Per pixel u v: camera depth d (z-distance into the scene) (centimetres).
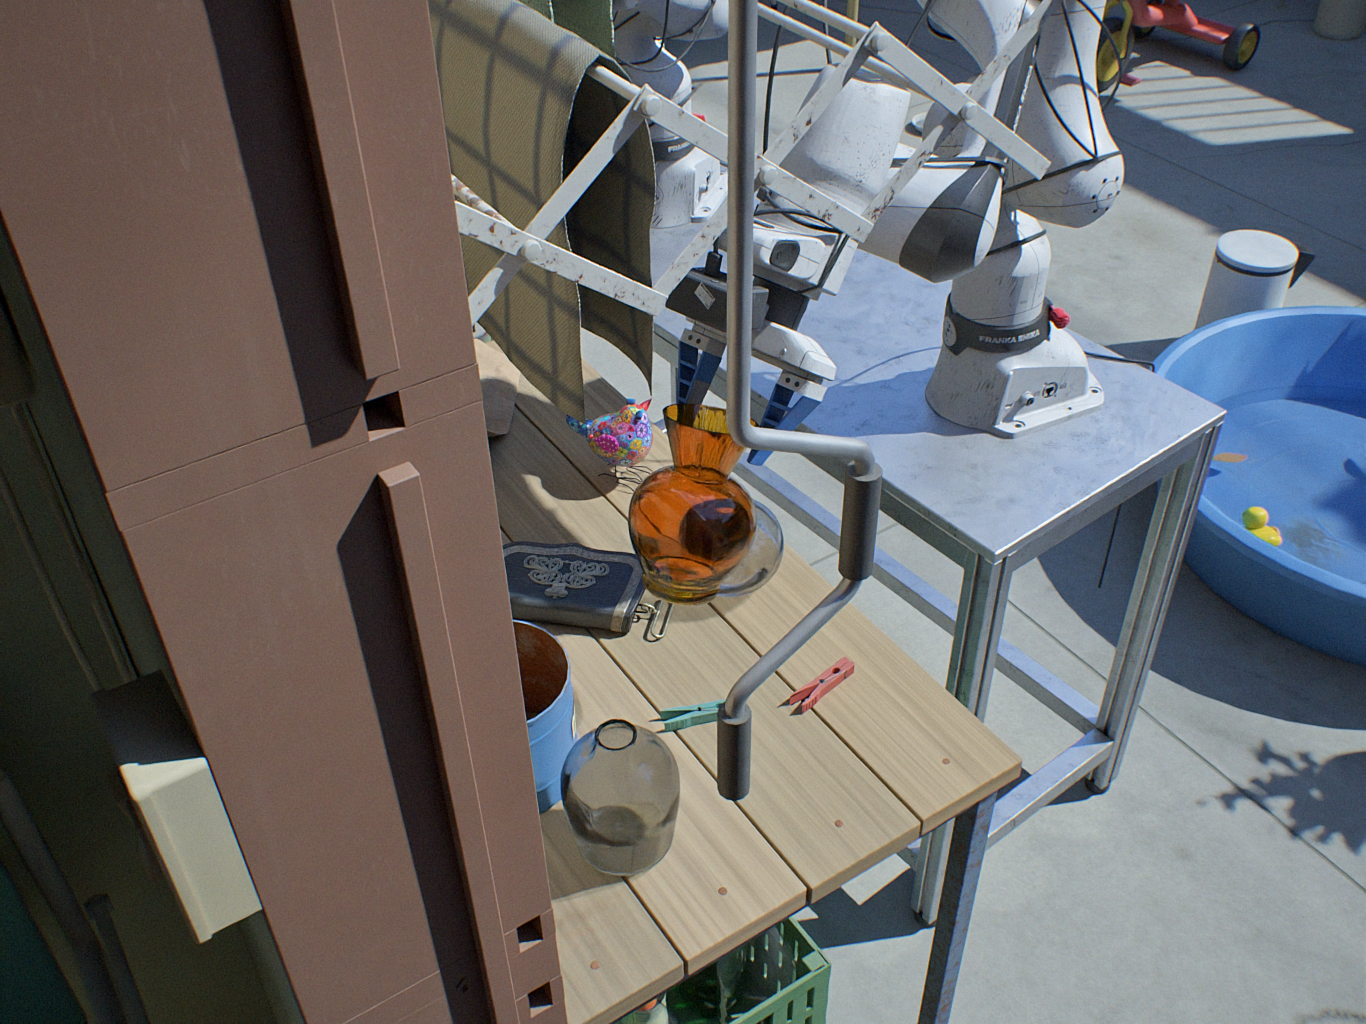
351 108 45.5
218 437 50.8
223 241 46.7
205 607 54.7
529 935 82.6
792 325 109.2
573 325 84.0
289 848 65.2
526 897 78.9
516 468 152.8
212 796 60.2
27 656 108.7
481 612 63.8
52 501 74.7
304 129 46.2
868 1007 186.8
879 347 180.6
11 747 112.6
